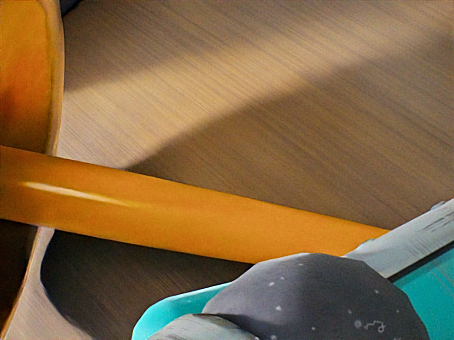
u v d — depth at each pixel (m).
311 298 0.065
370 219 0.251
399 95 0.270
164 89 0.306
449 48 0.273
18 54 0.244
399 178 0.255
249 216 0.212
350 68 0.283
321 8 0.301
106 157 0.299
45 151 0.282
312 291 0.066
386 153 0.261
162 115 0.300
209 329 0.064
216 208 0.212
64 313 0.271
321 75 0.285
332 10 0.299
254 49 0.301
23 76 0.254
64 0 0.338
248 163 0.277
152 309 0.122
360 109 0.273
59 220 0.213
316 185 0.264
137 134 0.299
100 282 0.272
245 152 0.279
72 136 0.309
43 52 0.257
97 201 0.210
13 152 0.216
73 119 0.314
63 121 0.315
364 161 0.262
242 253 0.213
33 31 0.244
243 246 0.212
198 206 0.212
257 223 0.211
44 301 0.276
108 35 0.331
